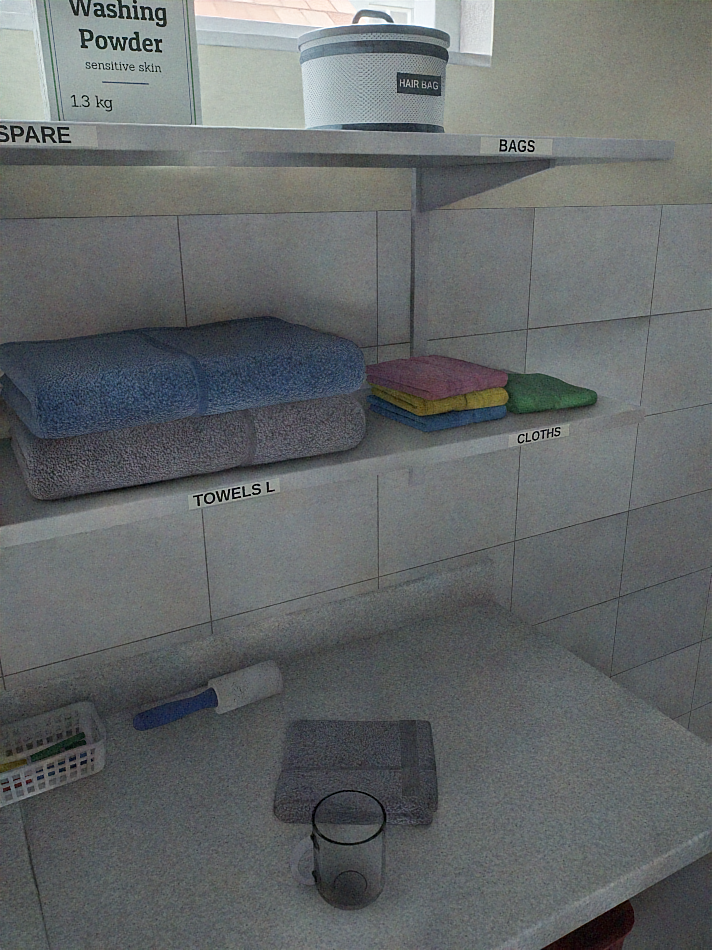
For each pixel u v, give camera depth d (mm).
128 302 1023
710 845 946
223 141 710
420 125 864
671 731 1110
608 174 1346
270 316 1052
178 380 771
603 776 1026
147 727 1096
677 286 1505
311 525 1258
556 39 1220
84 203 964
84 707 1103
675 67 1350
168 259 1031
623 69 1298
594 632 1684
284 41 1024
